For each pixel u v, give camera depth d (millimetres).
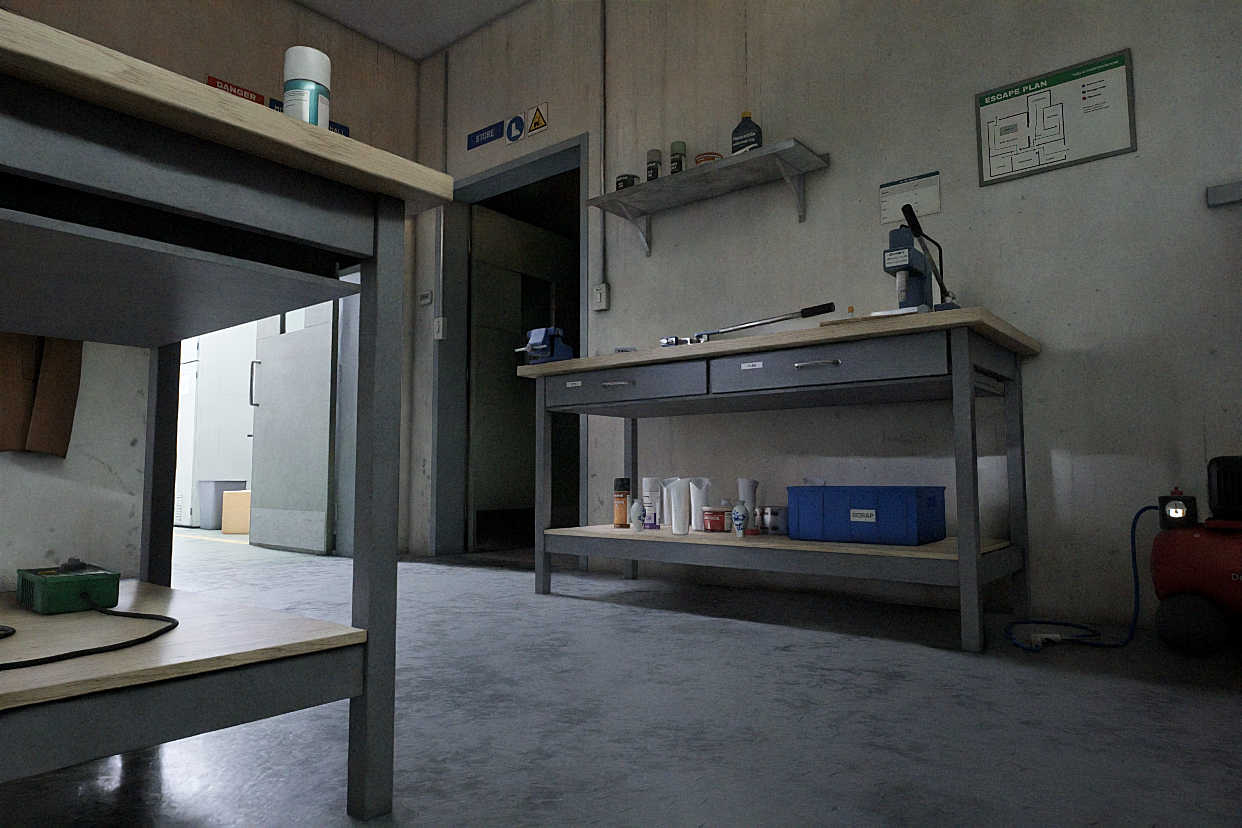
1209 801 1074
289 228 984
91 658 870
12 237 836
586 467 3720
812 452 2994
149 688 835
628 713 1477
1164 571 2024
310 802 1075
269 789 1120
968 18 2721
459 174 4481
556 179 5722
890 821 1013
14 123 768
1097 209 2436
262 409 5041
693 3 3487
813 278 3035
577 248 5459
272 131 912
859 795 1096
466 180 4429
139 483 3487
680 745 1301
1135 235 2368
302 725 1408
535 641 2124
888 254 2404
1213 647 1928
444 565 3952
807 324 3040
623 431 3595
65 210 856
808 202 3068
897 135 2857
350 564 4002
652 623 2383
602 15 3812
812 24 3104
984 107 2663
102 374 3397
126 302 1148
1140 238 2359
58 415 3140
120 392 3447
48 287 1057
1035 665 1848
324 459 4475
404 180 1053
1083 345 2438
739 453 3198
